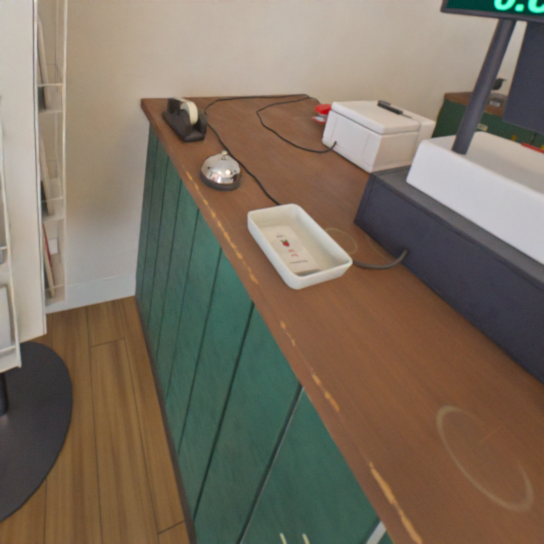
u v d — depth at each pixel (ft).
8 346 1.828
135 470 2.385
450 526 0.610
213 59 3.346
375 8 3.919
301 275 1.233
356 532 0.834
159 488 2.298
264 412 1.277
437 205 1.262
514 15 1.082
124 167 3.367
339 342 0.988
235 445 1.488
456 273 1.122
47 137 2.997
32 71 1.539
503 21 1.120
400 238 1.337
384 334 1.022
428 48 4.510
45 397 2.748
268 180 1.929
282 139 2.524
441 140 1.385
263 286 1.184
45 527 2.051
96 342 3.333
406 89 4.601
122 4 2.878
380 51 4.171
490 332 1.012
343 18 3.784
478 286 1.054
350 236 1.490
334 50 3.880
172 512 2.182
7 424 2.498
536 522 0.619
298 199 1.759
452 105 4.873
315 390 0.878
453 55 4.777
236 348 1.517
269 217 1.525
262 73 3.608
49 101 1.826
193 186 1.831
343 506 0.880
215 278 1.793
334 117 2.386
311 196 1.796
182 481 2.202
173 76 3.250
